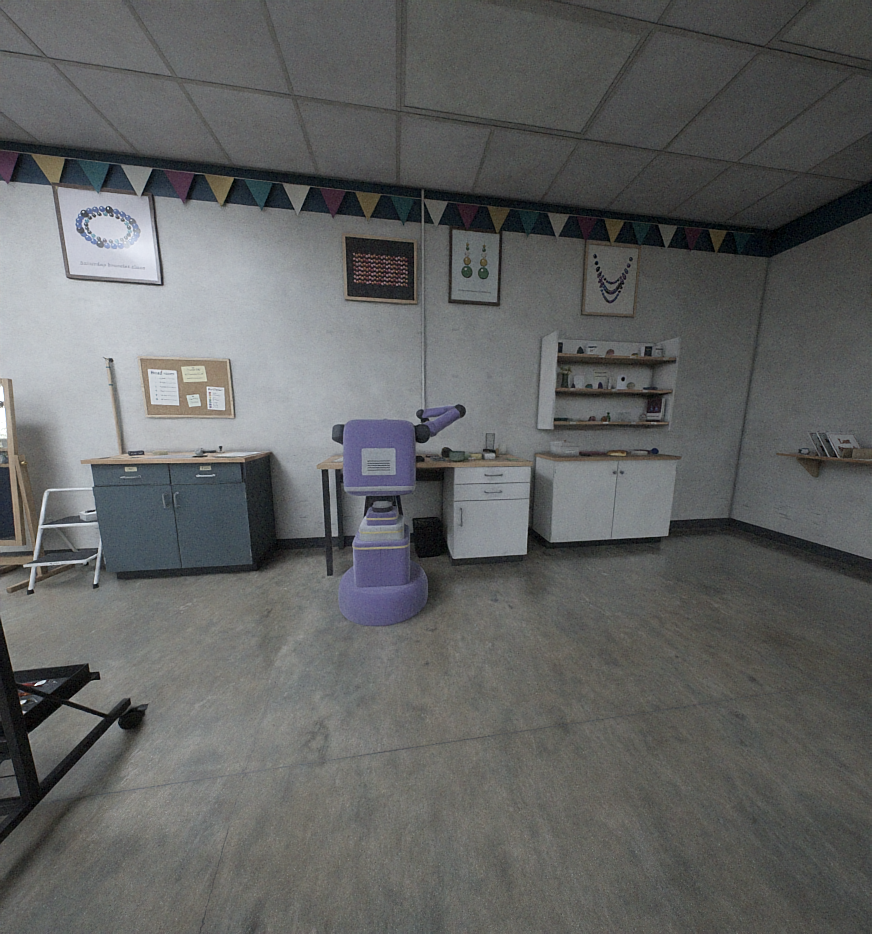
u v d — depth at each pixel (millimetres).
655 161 2222
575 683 1380
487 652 1560
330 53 1578
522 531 2452
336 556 2642
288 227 2406
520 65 1631
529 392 2894
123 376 2394
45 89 1760
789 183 2416
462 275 2634
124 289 2311
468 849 844
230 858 824
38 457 2392
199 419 2517
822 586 2207
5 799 854
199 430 2530
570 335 2869
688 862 822
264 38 1517
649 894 766
